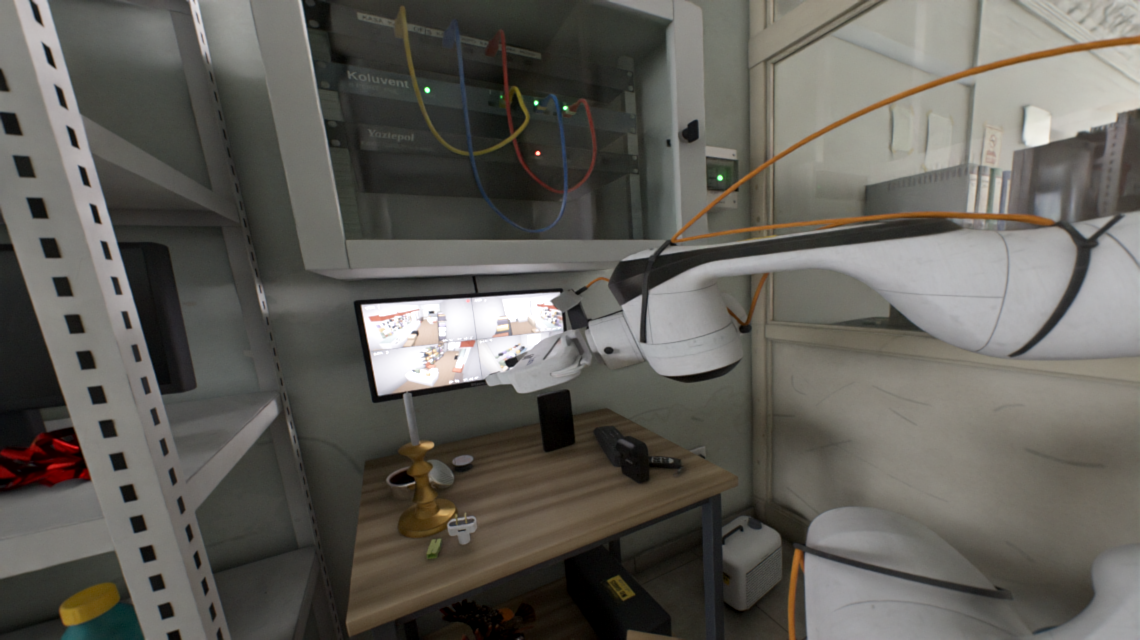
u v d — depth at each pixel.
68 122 0.290
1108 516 0.692
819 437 1.158
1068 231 0.215
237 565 0.733
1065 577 0.751
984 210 1.280
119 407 0.306
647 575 1.162
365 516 0.597
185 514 0.350
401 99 0.506
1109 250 0.198
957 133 1.737
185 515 0.349
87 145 0.306
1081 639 0.160
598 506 0.591
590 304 1.006
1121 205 0.745
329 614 0.798
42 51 0.277
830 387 1.104
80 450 0.409
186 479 0.370
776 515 1.316
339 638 0.790
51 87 0.279
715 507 0.674
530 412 0.966
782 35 1.042
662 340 0.352
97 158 0.389
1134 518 0.667
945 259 0.232
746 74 1.148
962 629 0.190
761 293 1.229
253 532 0.738
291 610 0.610
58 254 0.282
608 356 0.450
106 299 0.297
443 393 0.866
